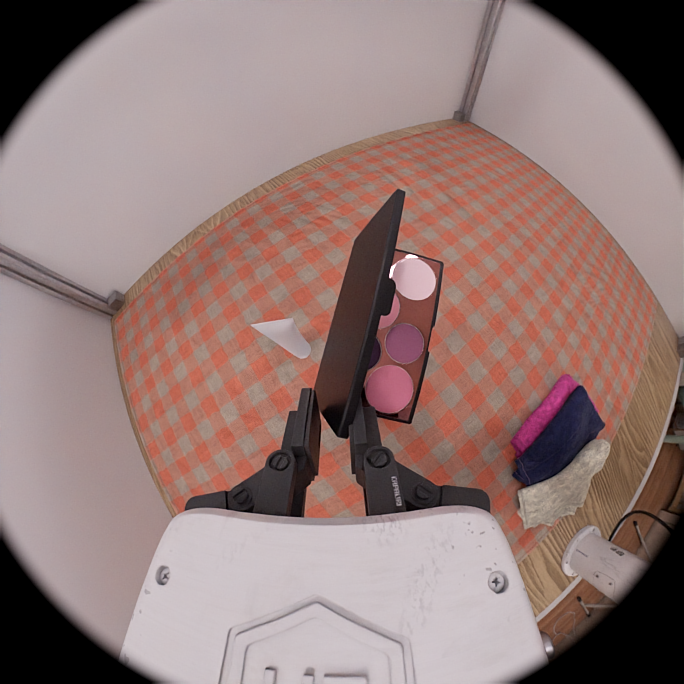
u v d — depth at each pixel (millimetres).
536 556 200
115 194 265
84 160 172
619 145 193
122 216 311
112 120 159
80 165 172
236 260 425
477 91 426
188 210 424
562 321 321
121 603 95
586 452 188
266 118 340
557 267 353
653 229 223
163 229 414
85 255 297
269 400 341
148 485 294
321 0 137
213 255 438
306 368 350
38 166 115
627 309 298
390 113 467
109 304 408
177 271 441
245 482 72
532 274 355
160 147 260
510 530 231
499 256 372
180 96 202
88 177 199
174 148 281
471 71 363
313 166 496
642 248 280
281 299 387
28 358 169
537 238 378
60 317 268
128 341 407
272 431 327
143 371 380
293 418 105
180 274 437
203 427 337
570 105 234
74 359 275
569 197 414
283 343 267
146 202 331
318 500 290
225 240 447
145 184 299
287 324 228
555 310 329
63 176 160
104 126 157
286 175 495
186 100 215
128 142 209
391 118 486
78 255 282
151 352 390
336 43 230
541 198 415
